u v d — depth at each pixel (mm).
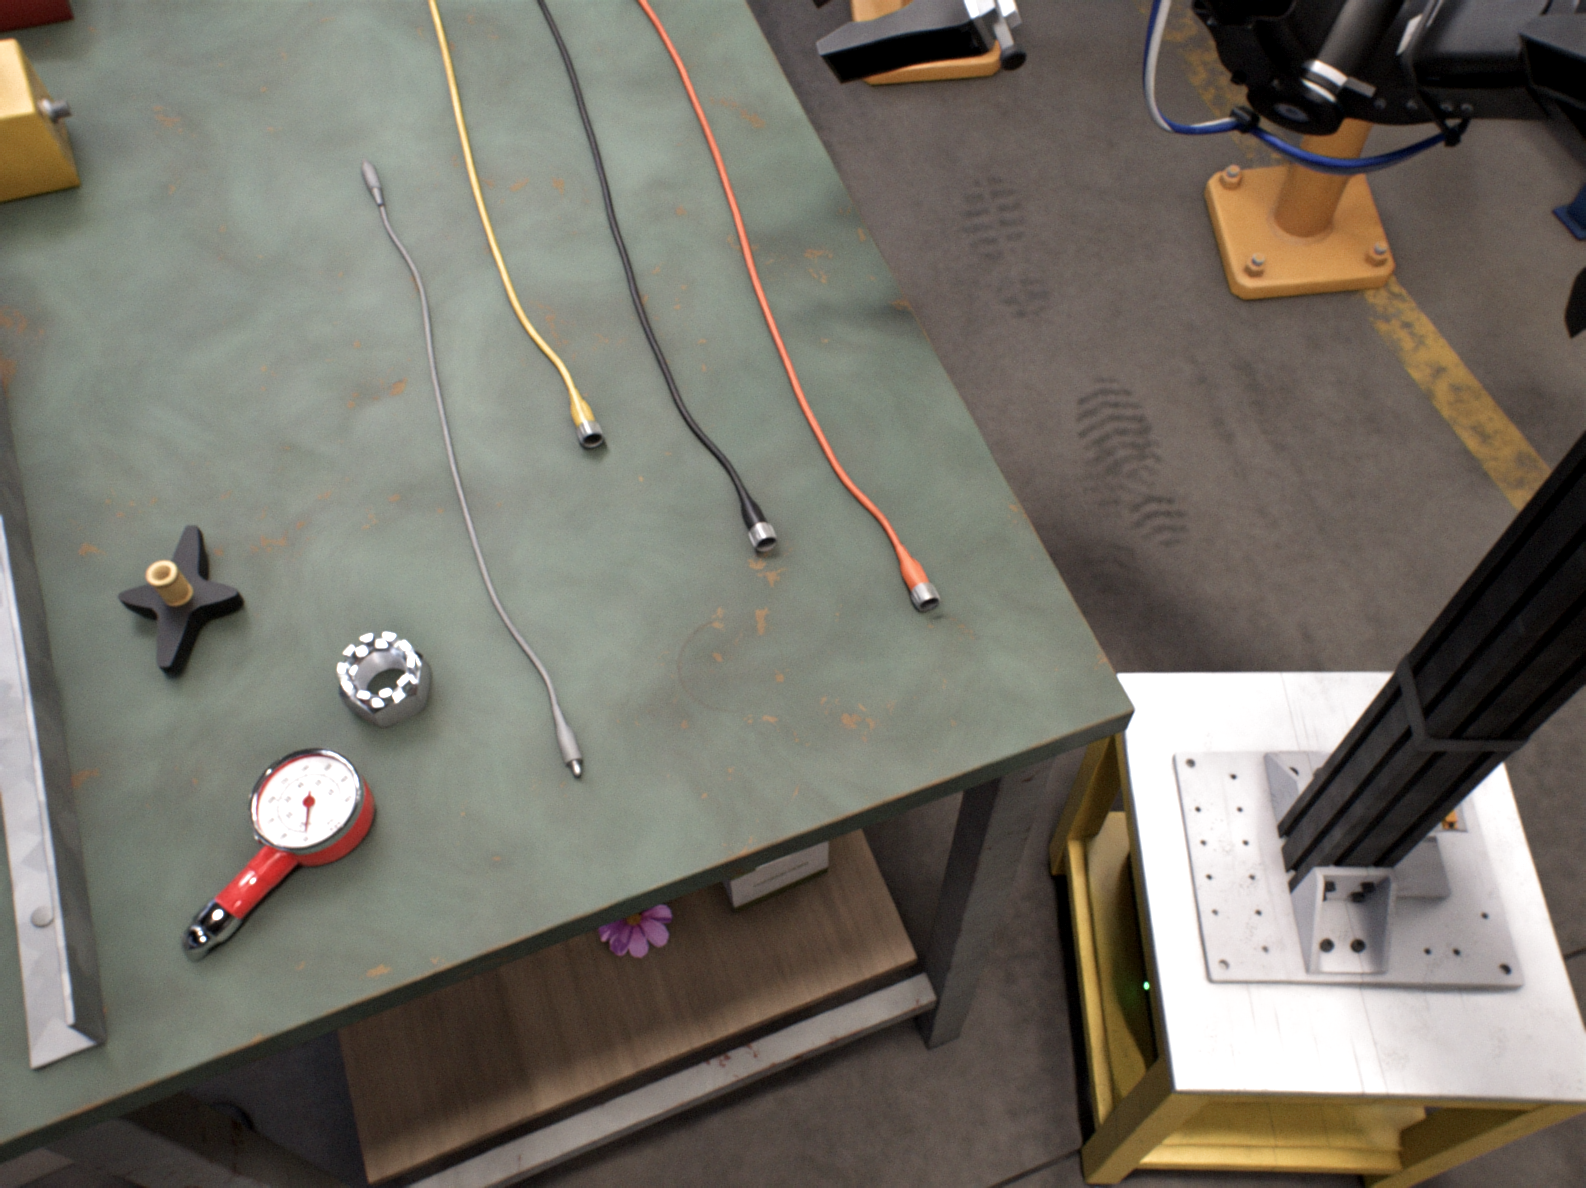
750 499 954
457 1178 1382
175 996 806
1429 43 796
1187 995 1189
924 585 914
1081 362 2114
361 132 1133
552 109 1146
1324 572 1936
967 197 2277
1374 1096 1160
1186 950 1207
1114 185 2285
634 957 1463
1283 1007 1184
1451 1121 1338
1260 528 1970
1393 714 1002
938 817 1766
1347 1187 1565
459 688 897
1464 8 782
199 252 1072
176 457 983
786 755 873
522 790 863
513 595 929
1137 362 2113
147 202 1096
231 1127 1050
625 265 1061
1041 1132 1589
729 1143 1584
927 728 881
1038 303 2170
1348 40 859
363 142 1128
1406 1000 1188
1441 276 2184
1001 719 884
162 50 1174
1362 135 2017
